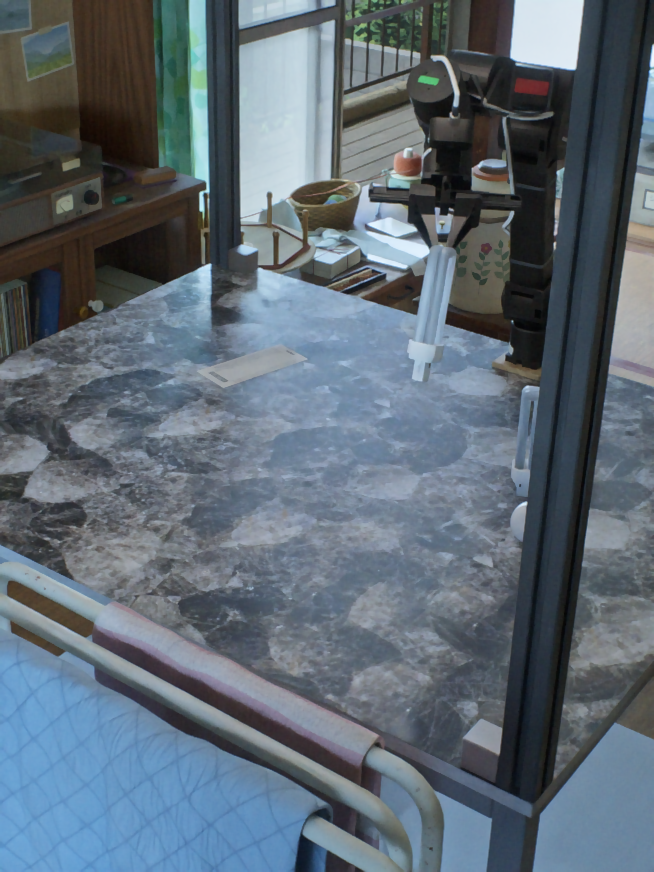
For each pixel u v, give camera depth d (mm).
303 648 1454
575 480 1093
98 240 2950
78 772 1211
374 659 1440
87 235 2917
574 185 992
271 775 1097
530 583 1160
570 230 1008
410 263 3646
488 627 1494
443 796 2090
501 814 1303
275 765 1135
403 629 1487
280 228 3640
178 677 1236
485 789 1289
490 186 2992
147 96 3133
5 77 3075
